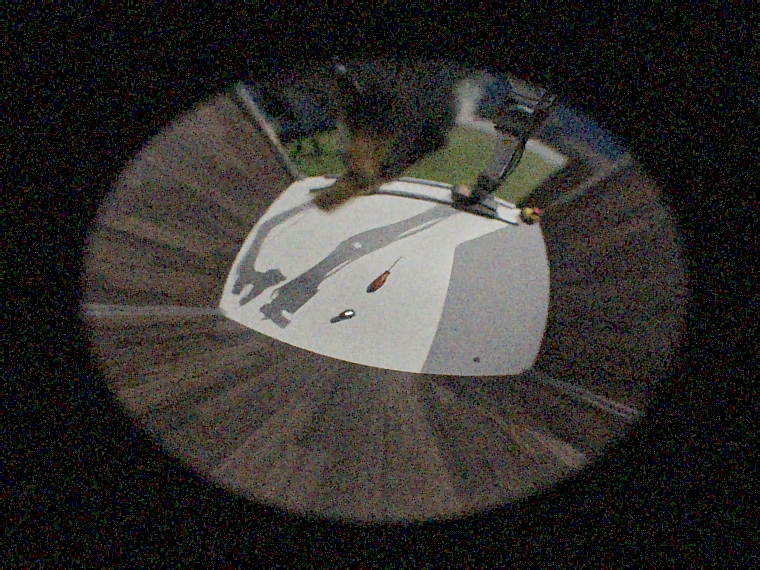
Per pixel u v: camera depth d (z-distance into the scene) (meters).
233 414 0.060
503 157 0.138
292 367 0.218
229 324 0.291
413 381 0.261
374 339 0.328
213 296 0.313
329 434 0.083
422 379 0.274
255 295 0.350
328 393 0.170
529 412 0.109
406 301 0.343
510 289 0.345
